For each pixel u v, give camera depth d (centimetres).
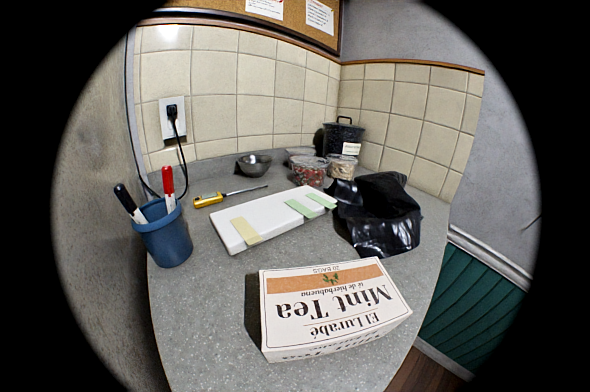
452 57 26.5
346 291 13.0
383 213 34.1
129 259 16.9
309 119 67.7
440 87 35.7
